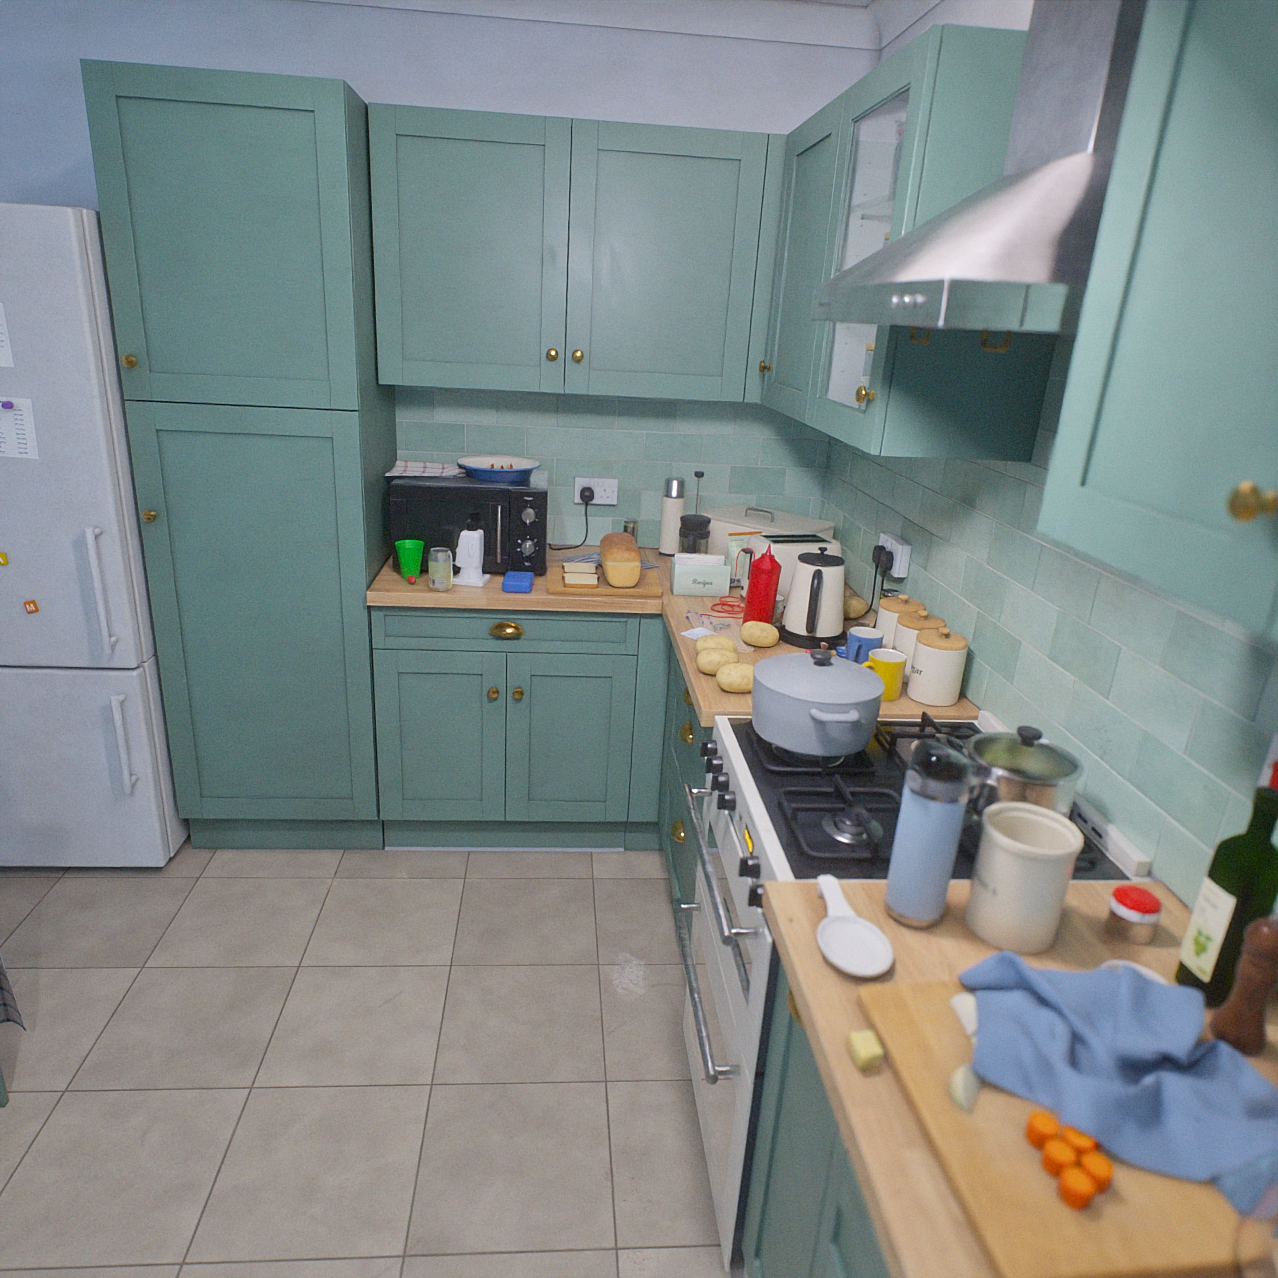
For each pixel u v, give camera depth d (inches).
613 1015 90.54
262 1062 82.72
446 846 116.06
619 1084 82.49
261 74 83.56
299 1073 81.69
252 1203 69.81
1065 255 43.18
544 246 99.35
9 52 100.45
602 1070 83.90
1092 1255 31.06
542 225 98.90
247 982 92.07
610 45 104.53
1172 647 53.81
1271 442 30.59
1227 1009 41.84
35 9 99.29
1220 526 33.25
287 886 107.34
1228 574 32.38
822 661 66.11
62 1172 71.37
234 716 105.39
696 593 104.67
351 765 108.32
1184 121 35.73
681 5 102.64
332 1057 83.62
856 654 83.34
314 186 87.29
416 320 101.26
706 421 119.89
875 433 68.64
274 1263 65.58
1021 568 71.30
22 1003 87.77
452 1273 65.60
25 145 103.59
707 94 106.98
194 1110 77.41
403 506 104.21
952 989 43.24
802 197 91.68
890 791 62.67
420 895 107.12
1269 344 31.18
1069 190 45.13
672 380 105.29
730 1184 62.88
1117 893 49.02
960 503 82.42
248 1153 73.84
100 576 92.51
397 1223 68.94
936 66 60.47
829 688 63.86
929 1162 35.17
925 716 73.08
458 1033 87.20
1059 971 44.44
